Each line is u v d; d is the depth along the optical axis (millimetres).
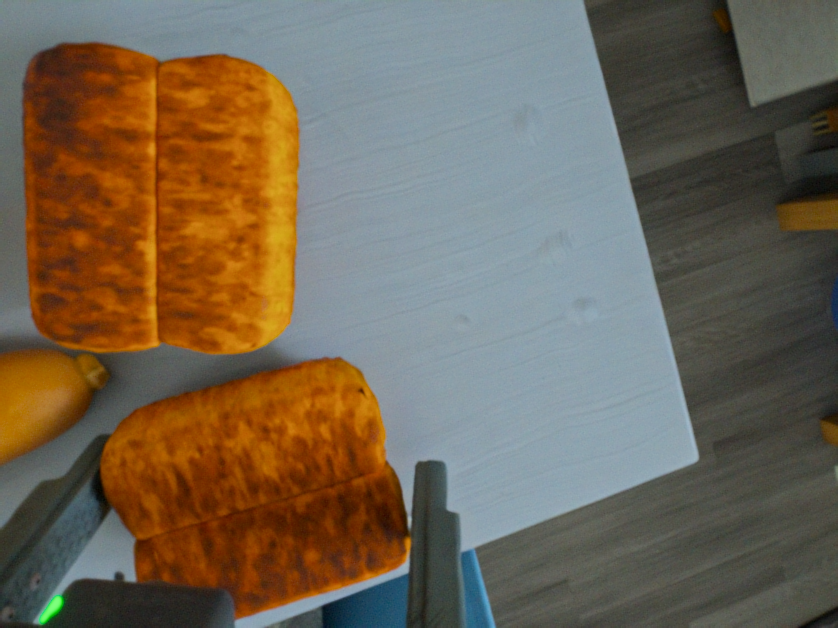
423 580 154
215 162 169
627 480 245
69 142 162
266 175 172
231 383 191
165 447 177
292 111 179
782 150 1029
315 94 208
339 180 213
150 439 177
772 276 1060
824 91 1026
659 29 971
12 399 177
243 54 203
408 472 232
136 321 172
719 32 985
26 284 203
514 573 1069
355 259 218
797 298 1073
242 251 173
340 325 220
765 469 1112
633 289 234
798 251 1060
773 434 1104
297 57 206
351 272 218
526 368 233
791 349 1085
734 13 912
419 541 166
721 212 1029
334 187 213
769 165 1030
